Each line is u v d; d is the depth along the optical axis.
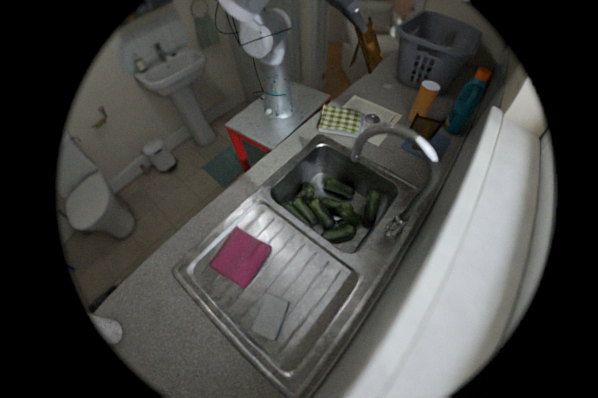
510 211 0.343
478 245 0.313
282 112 1.016
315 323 0.554
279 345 0.529
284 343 0.530
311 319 0.563
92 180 1.395
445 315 0.264
